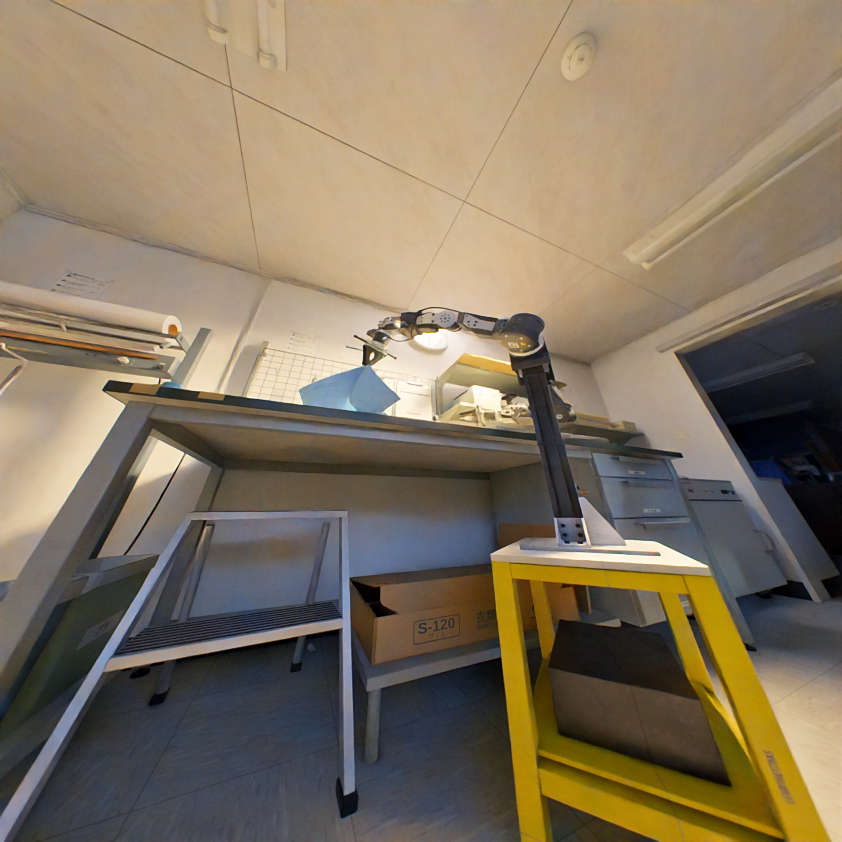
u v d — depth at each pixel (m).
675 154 1.158
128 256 1.409
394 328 0.906
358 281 1.782
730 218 1.415
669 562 0.421
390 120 1.049
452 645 0.667
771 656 0.863
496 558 0.514
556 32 0.859
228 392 1.298
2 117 1.032
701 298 1.953
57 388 1.057
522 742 0.395
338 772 0.492
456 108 1.019
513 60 0.912
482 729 0.586
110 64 0.912
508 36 0.865
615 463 1.065
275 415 0.631
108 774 0.492
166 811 0.430
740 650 0.346
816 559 1.628
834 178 1.247
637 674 0.437
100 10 0.814
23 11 0.815
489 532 1.501
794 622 1.116
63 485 0.945
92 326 1.021
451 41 0.874
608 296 1.927
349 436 0.690
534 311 2.067
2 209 1.244
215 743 0.556
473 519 1.499
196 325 1.385
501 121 1.055
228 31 0.829
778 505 1.757
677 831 0.312
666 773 0.359
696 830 0.307
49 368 1.075
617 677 0.430
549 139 1.107
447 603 0.706
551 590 0.837
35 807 0.438
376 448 0.972
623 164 1.190
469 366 1.613
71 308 0.975
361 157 1.158
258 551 1.071
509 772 0.489
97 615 0.648
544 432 0.727
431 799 0.445
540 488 1.227
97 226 1.401
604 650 0.512
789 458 3.337
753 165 1.168
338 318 1.774
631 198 1.320
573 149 1.138
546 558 0.479
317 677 0.775
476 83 0.960
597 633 0.583
